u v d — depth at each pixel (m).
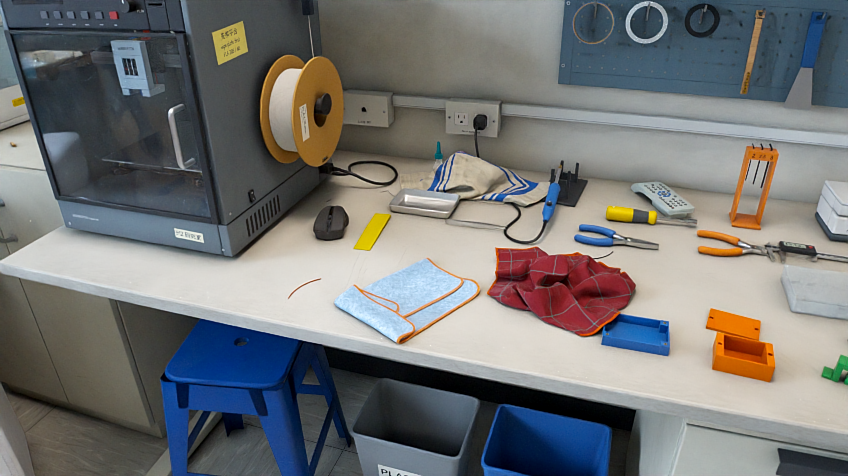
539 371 0.796
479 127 1.322
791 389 0.754
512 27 1.270
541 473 1.399
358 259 1.059
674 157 1.288
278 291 0.973
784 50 1.113
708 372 0.787
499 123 1.361
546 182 1.296
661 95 1.238
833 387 0.755
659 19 1.173
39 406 1.770
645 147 1.298
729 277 0.990
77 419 1.724
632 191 1.297
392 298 0.942
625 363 0.807
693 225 1.155
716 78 1.175
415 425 1.462
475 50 1.318
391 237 1.128
